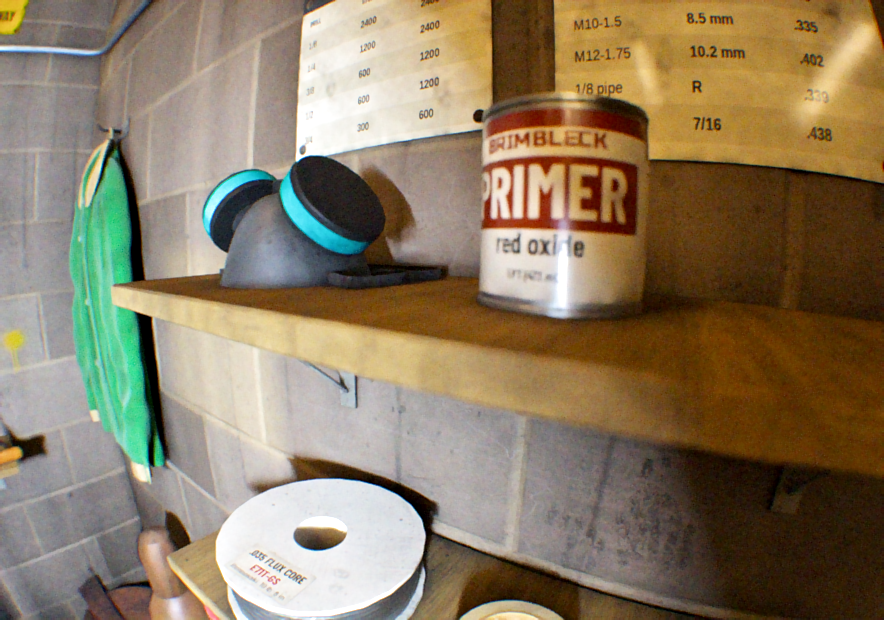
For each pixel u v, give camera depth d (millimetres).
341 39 419
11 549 781
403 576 319
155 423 820
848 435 74
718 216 267
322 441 536
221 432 695
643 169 179
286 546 344
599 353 123
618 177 170
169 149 674
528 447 381
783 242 244
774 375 99
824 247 227
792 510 251
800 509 252
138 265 815
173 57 647
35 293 891
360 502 423
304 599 284
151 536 784
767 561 268
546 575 388
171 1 647
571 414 115
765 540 270
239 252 280
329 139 449
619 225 175
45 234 893
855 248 213
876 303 208
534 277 184
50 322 938
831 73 194
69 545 972
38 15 670
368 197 296
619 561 344
